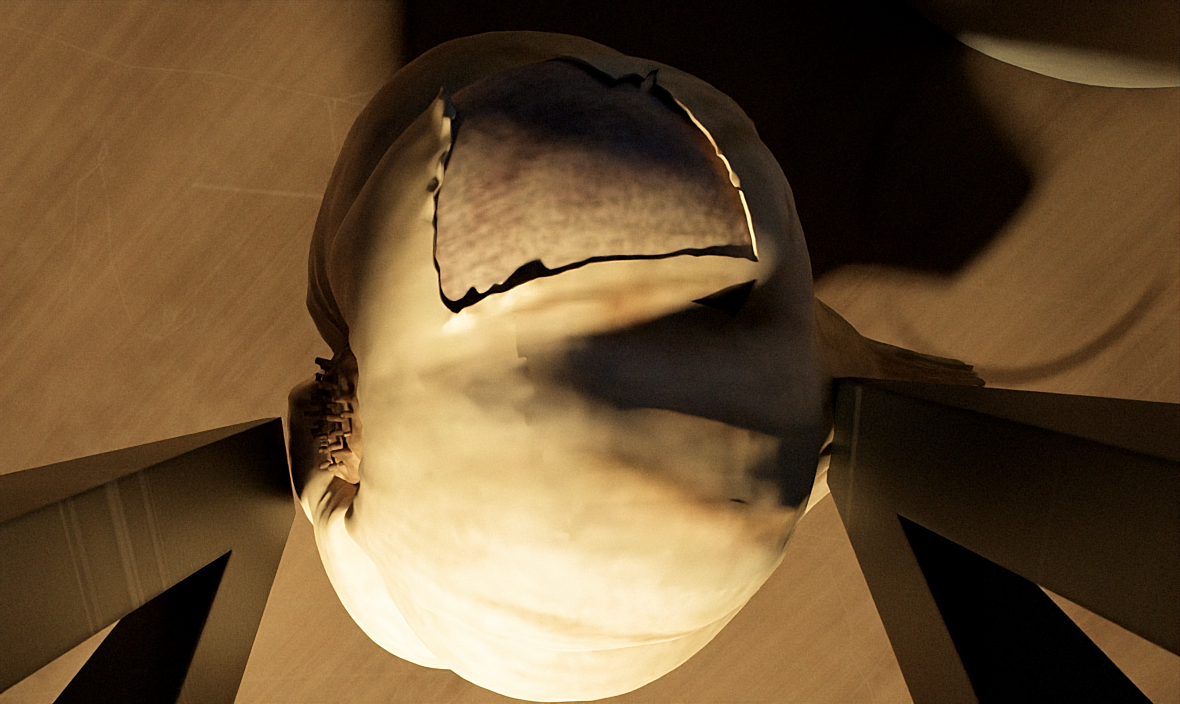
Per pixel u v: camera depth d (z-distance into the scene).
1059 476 0.068
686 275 0.083
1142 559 0.060
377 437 0.090
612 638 0.092
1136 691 0.080
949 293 0.136
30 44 0.117
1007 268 0.136
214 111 0.121
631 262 0.082
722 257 0.084
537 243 0.081
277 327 0.131
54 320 0.128
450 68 0.094
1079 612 0.157
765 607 0.152
